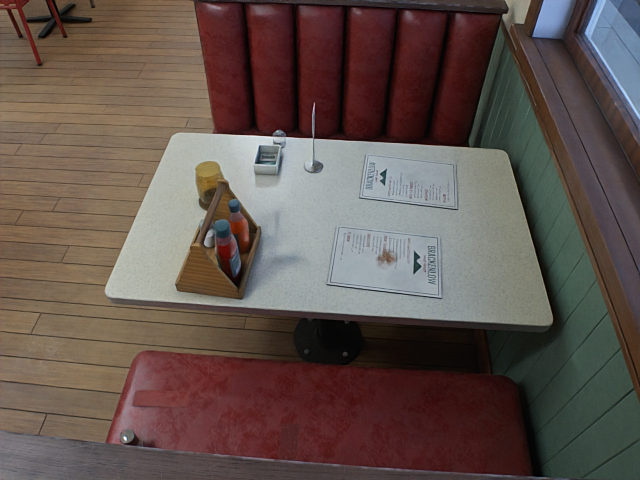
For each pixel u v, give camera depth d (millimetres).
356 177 1564
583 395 1120
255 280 1294
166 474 694
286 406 1363
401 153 1645
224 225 1142
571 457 1150
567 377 1207
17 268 2249
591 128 1251
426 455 1275
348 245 1371
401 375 1438
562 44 1555
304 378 1425
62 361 1941
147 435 1305
